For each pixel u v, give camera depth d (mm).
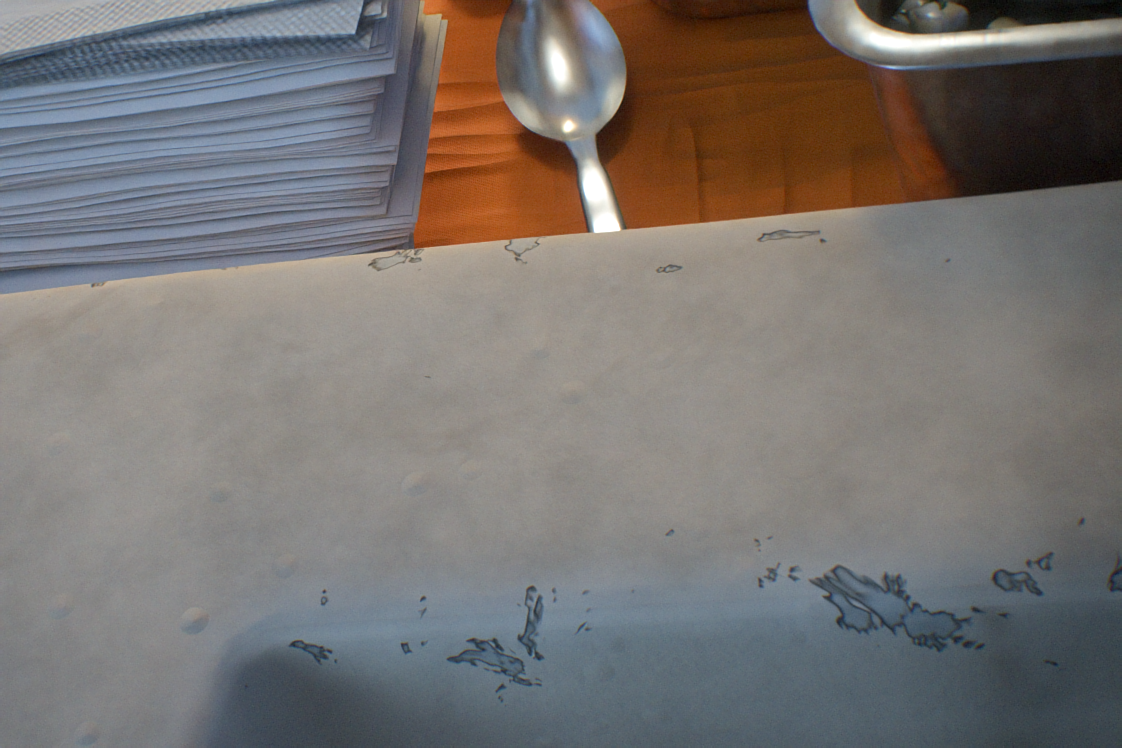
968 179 870
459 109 1079
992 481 723
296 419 811
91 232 1023
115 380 845
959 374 752
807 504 735
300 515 784
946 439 737
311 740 790
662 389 778
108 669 763
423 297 831
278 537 780
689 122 1036
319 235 996
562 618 737
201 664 758
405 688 767
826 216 810
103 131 994
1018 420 735
